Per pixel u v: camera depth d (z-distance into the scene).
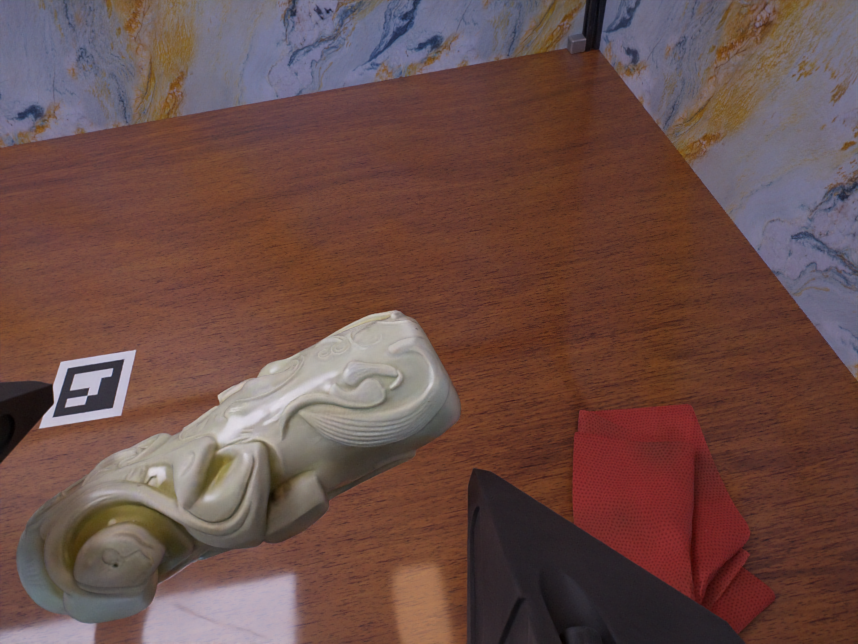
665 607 0.083
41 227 0.648
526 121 0.693
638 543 0.369
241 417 0.109
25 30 0.663
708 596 0.350
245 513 0.103
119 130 0.762
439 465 0.428
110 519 0.105
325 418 0.105
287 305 0.541
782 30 0.448
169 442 0.114
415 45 0.754
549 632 0.071
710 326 0.484
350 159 0.676
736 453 0.413
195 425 0.115
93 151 0.736
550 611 0.080
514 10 0.742
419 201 0.618
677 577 0.341
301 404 0.106
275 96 0.773
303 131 0.722
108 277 0.587
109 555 0.101
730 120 0.532
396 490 0.419
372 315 0.122
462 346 0.494
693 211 0.571
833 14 0.399
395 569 0.384
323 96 0.770
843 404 0.430
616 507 0.385
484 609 0.094
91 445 0.465
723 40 0.520
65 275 0.594
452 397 0.111
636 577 0.091
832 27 0.401
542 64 0.771
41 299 0.575
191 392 0.489
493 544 0.097
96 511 0.105
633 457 0.411
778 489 0.395
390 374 0.106
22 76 0.700
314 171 0.668
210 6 0.677
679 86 0.606
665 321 0.491
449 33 0.749
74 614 0.104
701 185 0.594
